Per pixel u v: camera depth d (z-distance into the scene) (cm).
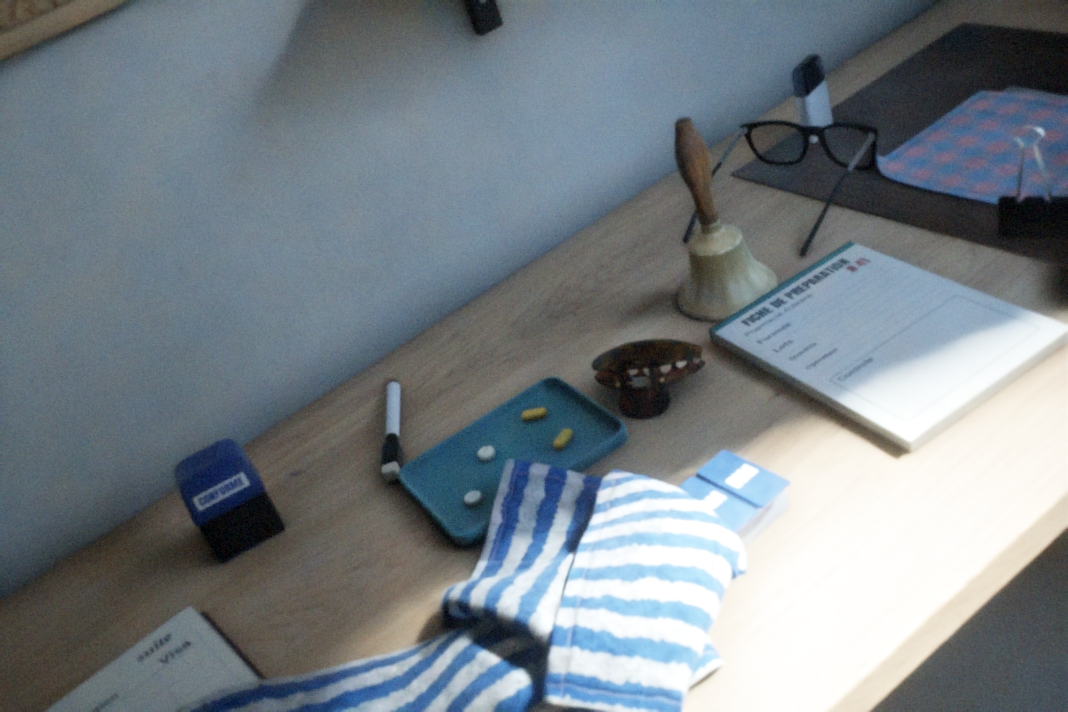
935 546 68.5
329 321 102.8
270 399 101.9
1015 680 134.7
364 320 104.7
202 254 94.6
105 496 96.2
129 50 86.9
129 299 92.4
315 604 81.2
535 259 113.1
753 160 114.9
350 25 95.8
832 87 123.3
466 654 67.8
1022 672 135.3
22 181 85.5
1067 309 82.3
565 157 111.5
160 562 90.9
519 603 66.9
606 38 110.1
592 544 70.0
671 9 113.2
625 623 63.8
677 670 61.5
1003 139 103.1
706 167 90.1
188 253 93.9
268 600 83.1
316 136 97.0
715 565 66.6
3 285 86.9
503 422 91.5
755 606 69.0
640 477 75.7
